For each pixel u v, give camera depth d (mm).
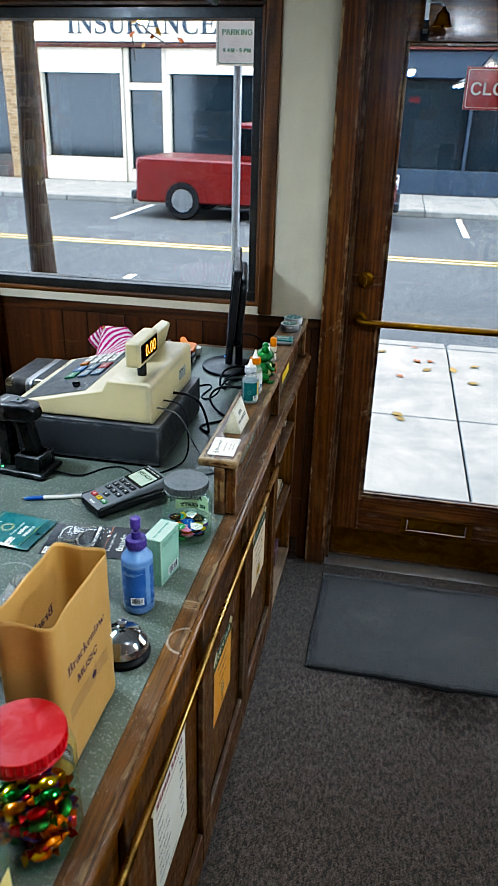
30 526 1421
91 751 938
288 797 1934
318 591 2770
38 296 2734
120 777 905
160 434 1653
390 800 1933
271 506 2209
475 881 1734
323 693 2284
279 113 2297
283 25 2194
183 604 1224
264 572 2270
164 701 1030
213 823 1737
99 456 1698
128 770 914
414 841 1826
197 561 1338
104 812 859
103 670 980
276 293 2539
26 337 2817
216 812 1764
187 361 1889
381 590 2776
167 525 1272
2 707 792
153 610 1204
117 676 1062
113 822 853
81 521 1458
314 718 2188
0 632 811
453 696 2284
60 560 966
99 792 884
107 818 852
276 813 1890
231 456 1456
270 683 2319
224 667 1726
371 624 2590
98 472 1655
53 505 1514
